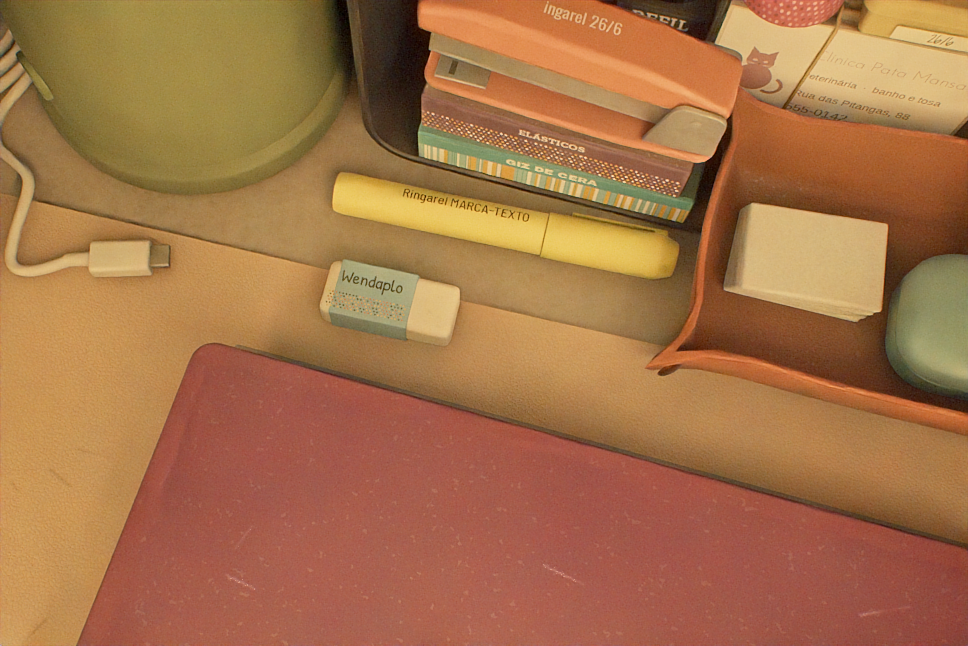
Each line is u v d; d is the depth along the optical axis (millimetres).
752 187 344
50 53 291
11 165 345
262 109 318
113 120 311
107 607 266
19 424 316
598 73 291
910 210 341
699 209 344
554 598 266
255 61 299
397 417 281
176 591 267
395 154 351
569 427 317
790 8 301
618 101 304
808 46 319
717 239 334
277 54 303
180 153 324
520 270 339
